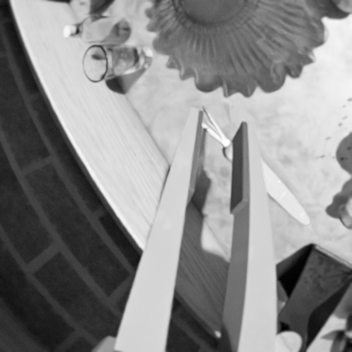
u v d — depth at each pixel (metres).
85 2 0.291
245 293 0.052
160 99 0.311
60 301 0.236
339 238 0.255
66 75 0.270
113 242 0.331
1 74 0.263
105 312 0.273
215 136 0.273
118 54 0.229
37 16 0.252
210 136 0.298
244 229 0.065
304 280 0.255
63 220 0.286
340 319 0.302
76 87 0.277
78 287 0.263
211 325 0.292
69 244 0.279
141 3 0.255
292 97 0.223
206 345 0.364
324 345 0.355
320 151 0.230
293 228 0.289
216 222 0.356
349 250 0.251
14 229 0.229
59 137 0.322
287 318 0.241
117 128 0.306
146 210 0.294
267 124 0.252
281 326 0.238
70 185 0.314
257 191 0.068
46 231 0.262
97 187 0.264
